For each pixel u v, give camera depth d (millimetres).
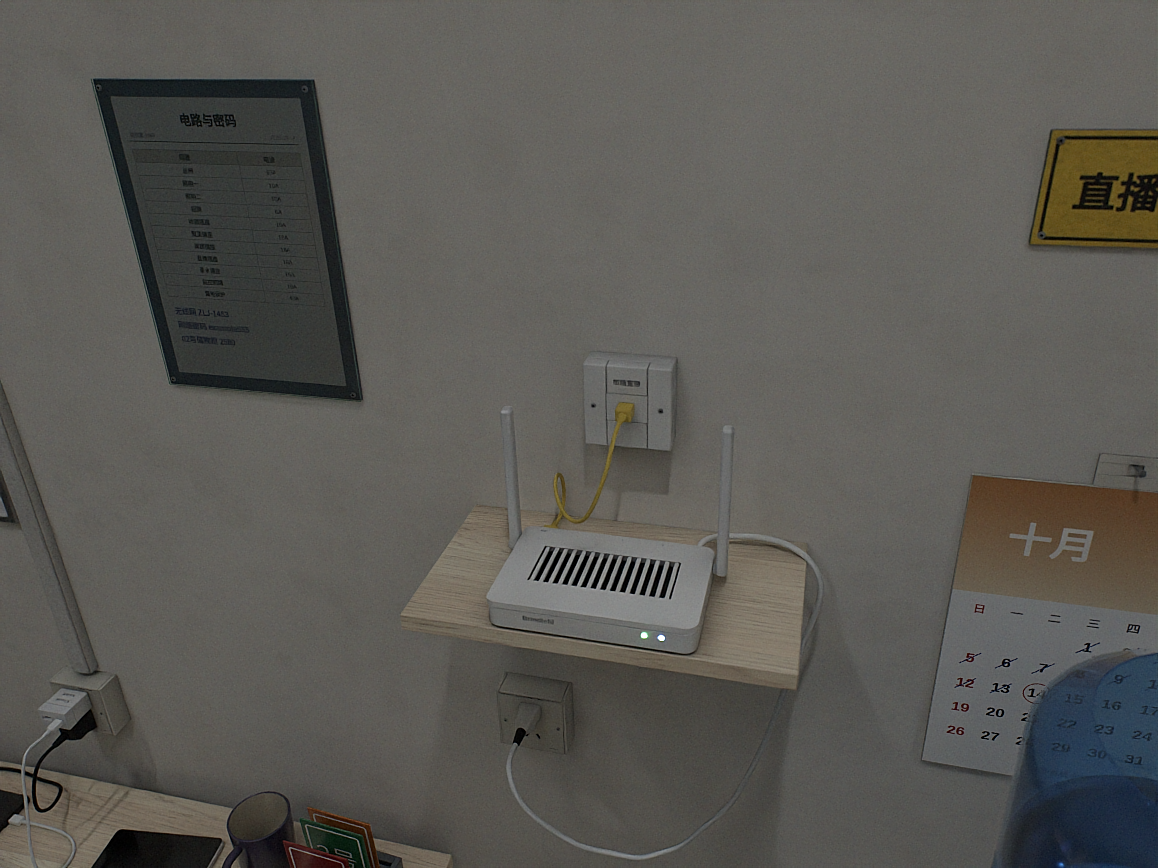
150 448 1105
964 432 837
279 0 824
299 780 1315
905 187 758
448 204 868
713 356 867
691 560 855
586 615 788
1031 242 748
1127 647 884
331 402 1006
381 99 840
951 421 836
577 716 1120
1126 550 843
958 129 730
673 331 866
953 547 891
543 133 815
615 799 1166
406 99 834
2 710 1425
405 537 1064
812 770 1061
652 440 885
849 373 840
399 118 844
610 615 786
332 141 871
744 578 877
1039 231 743
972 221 757
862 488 888
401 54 817
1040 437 821
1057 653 907
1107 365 780
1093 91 695
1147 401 784
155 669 1288
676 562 853
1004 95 711
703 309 849
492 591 821
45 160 963
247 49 852
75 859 1266
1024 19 686
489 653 1111
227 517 1123
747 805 1112
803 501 911
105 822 1319
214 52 862
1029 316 778
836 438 872
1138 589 856
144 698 1323
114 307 1025
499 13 780
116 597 1241
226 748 1326
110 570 1220
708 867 1177
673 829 1163
